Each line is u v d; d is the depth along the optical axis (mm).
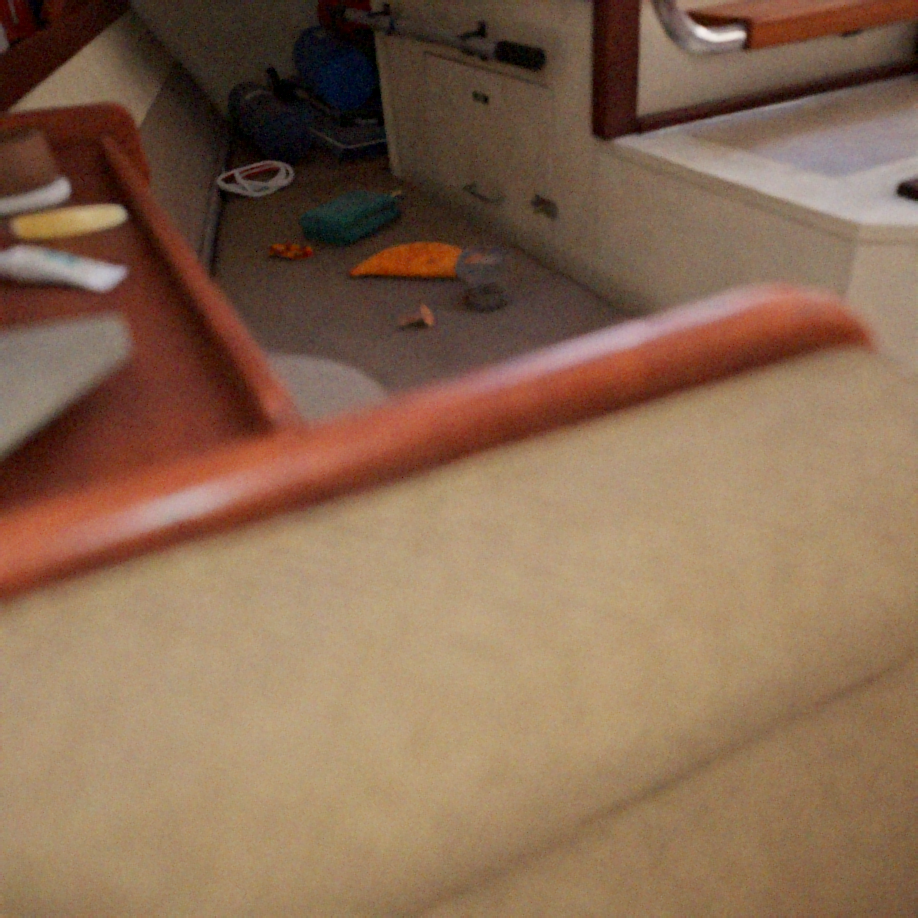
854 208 1062
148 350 612
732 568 350
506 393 400
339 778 288
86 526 339
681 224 1317
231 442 501
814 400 419
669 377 436
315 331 1448
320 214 1776
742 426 403
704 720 341
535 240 1746
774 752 412
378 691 301
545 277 1567
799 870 435
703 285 1314
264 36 2779
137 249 793
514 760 308
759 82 1517
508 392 401
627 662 327
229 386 558
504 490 368
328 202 1842
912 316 1066
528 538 348
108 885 263
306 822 283
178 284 713
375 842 290
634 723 326
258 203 2072
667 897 400
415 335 1401
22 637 306
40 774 271
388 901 302
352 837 287
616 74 1356
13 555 330
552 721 314
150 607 317
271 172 2289
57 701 288
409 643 312
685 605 340
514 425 405
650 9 1359
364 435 378
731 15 1204
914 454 396
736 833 410
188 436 510
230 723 289
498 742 307
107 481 477
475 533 349
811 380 434
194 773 280
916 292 1049
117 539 343
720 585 346
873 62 1610
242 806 279
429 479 367
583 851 376
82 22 1919
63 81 1667
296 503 372
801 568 358
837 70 1581
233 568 333
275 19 2769
